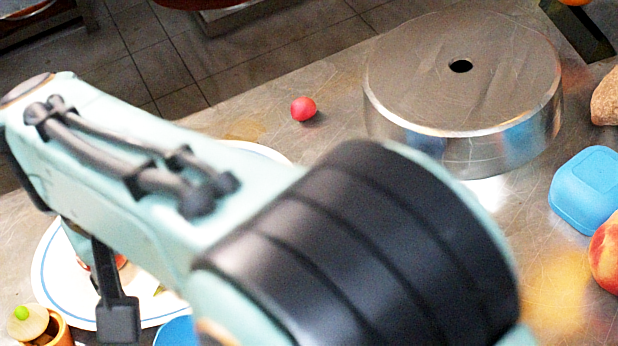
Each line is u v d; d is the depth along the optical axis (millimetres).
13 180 2485
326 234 172
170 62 2779
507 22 1005
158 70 2758
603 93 886
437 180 178
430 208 174
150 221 230
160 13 3031
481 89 922
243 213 209
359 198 178
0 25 2979
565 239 817
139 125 290
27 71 2936
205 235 207
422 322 164
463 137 878
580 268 784
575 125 937
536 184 884
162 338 795
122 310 435
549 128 910
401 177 180
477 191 897
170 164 243
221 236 189
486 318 174
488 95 912
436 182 178
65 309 869
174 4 608
